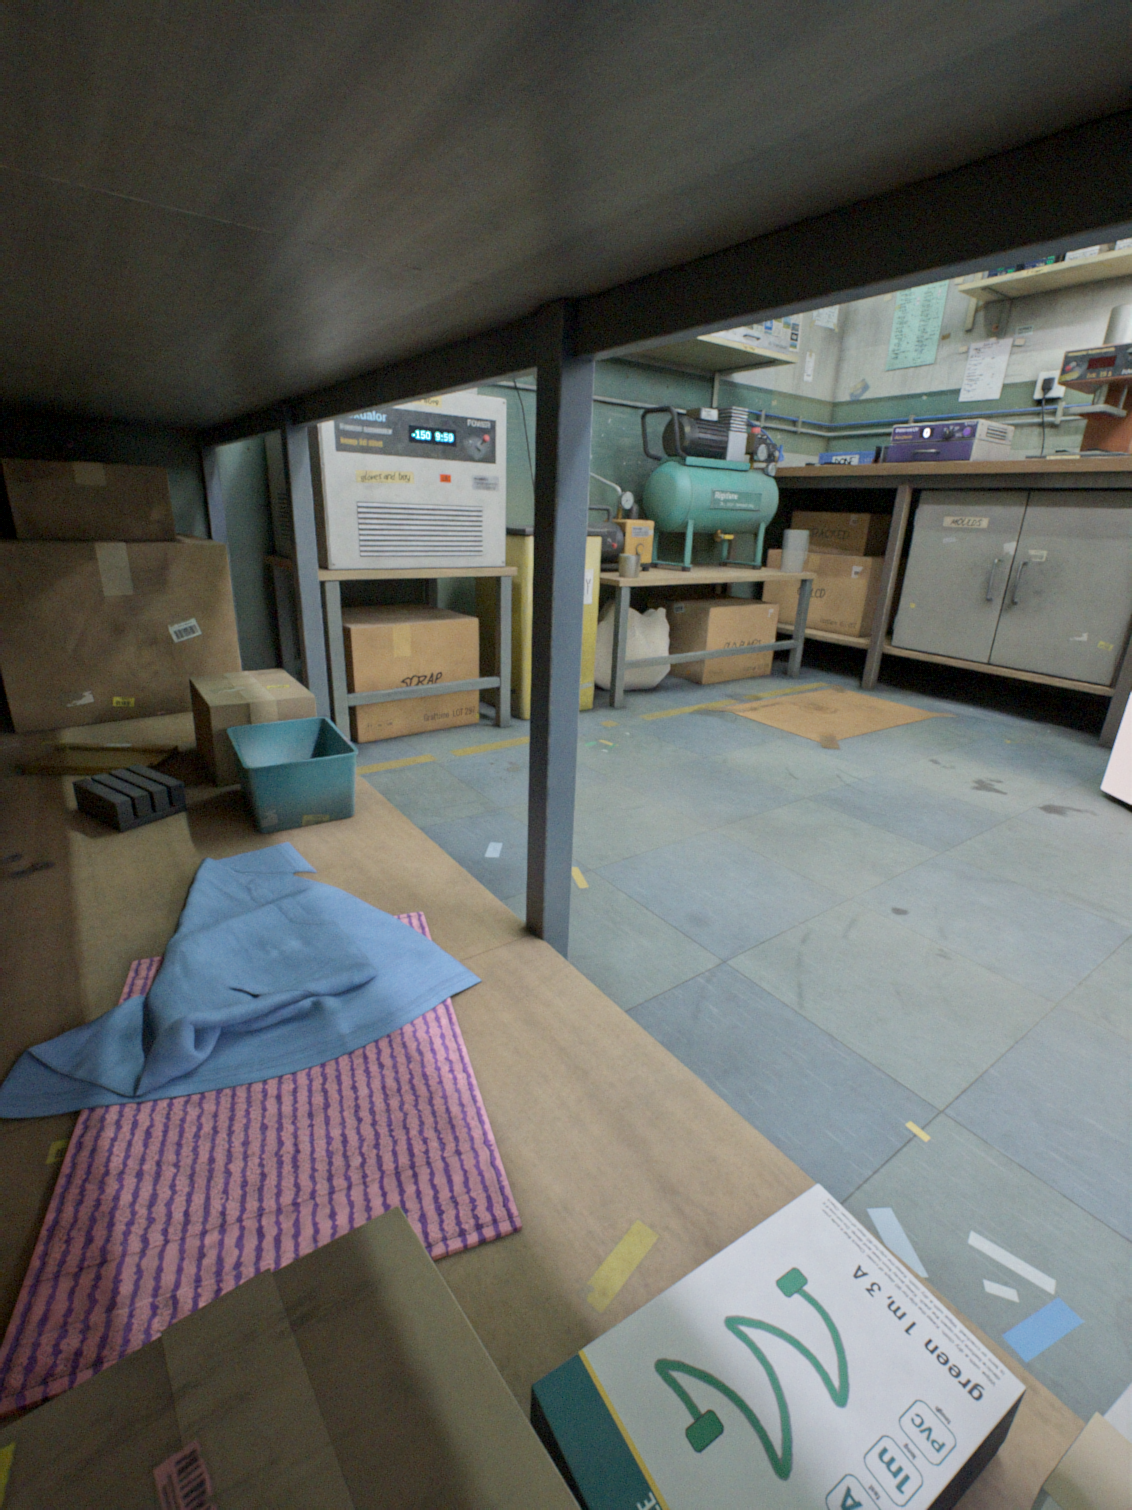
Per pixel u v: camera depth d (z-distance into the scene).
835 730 2.035
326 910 0.757
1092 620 1.999
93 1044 0.551
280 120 0.297
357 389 0.906
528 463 2.317
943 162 0.310
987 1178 0.657
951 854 1.301
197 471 1.772
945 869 1.243
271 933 0.703
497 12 0.227
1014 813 1.499
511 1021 0.608
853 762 1.775
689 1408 0.309
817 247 0.372
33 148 0.330
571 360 0.548
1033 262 2.276
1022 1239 0.602
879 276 0.349
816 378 3.016
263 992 0.598
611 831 1.339
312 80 0.268
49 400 1.269
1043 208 0.290
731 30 0.231
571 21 0.230
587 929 1.023
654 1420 0.304
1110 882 1.221
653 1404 0.310
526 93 0.271
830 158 0.310
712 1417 0.306
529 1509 0.218
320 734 1.107
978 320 2.606
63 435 1.597
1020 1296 0.558
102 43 0.251
